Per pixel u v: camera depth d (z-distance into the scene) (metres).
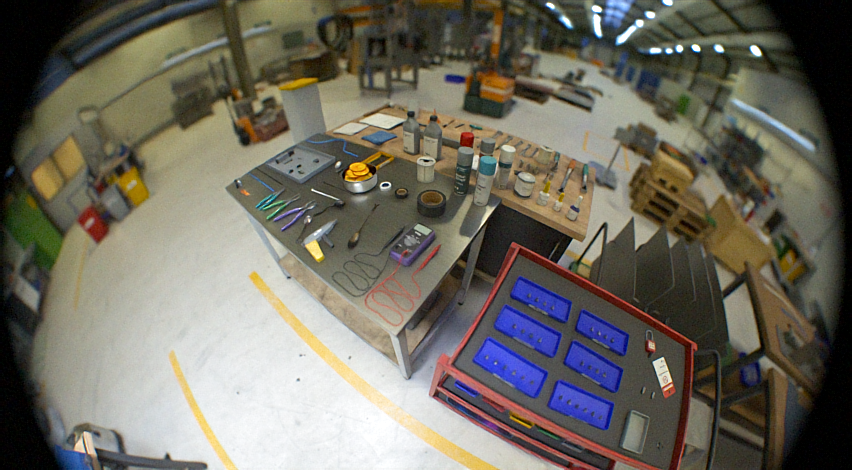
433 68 7.623
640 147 3.686
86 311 1.236
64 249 1.852
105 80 2.761
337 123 3.859
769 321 0.487
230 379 1.229
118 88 3.389
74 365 0.787
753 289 0.663
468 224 0.911
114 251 1.899
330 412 1.189
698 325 0.770
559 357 0.630
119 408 0.801
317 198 1.012
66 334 0.936
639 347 0.618
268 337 1.463
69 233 2.197
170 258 1.873
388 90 4.651
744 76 2.543
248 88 5.515
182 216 2.327
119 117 3.948
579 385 0.568
